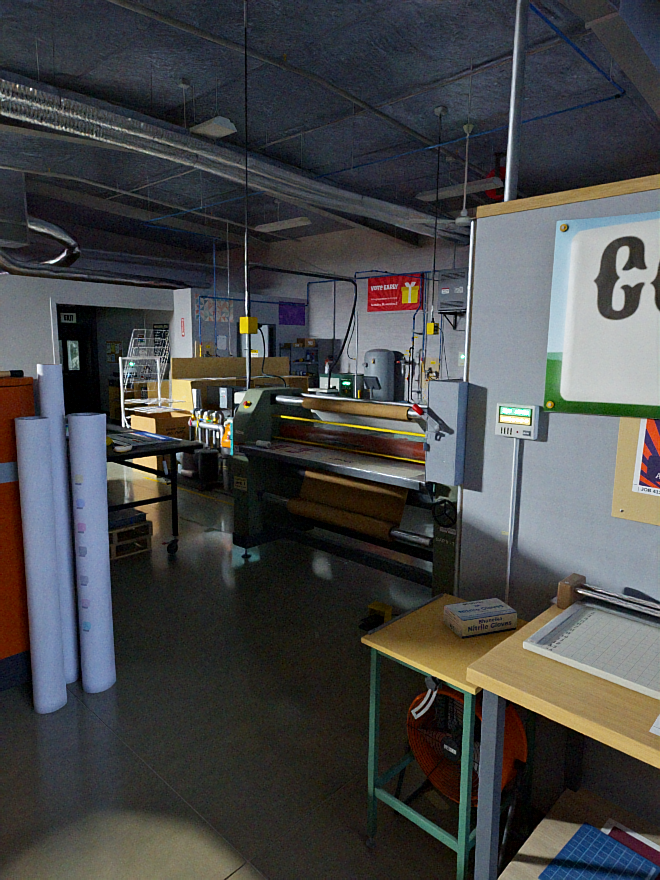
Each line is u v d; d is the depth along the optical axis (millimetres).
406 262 11565
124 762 2450
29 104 4965
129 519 4842
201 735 2618
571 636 1624
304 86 6397
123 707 2814
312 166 8824
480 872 1592
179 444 4685
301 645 3403
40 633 2706
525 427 2052
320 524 4861
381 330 12163
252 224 12531
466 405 2233
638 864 1748
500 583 2218
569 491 2000
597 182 8897
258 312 12544
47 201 11706
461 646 1890
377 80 6184
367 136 7619
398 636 1948
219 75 6154
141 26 5126
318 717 2750
